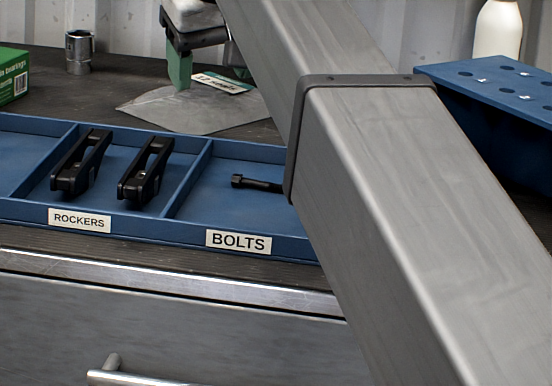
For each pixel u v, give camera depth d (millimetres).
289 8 900
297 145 800
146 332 980
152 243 998
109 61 1451
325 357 964
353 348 958
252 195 1096
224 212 1057
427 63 1458
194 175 1102
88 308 981
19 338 1001
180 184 1061
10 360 1009
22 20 1508
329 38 865
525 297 617
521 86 1086
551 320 603
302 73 821
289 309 955
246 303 959
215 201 1077
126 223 995
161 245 997
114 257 970
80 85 1361
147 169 1134
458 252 644
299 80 789
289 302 952
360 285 692
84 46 1382
